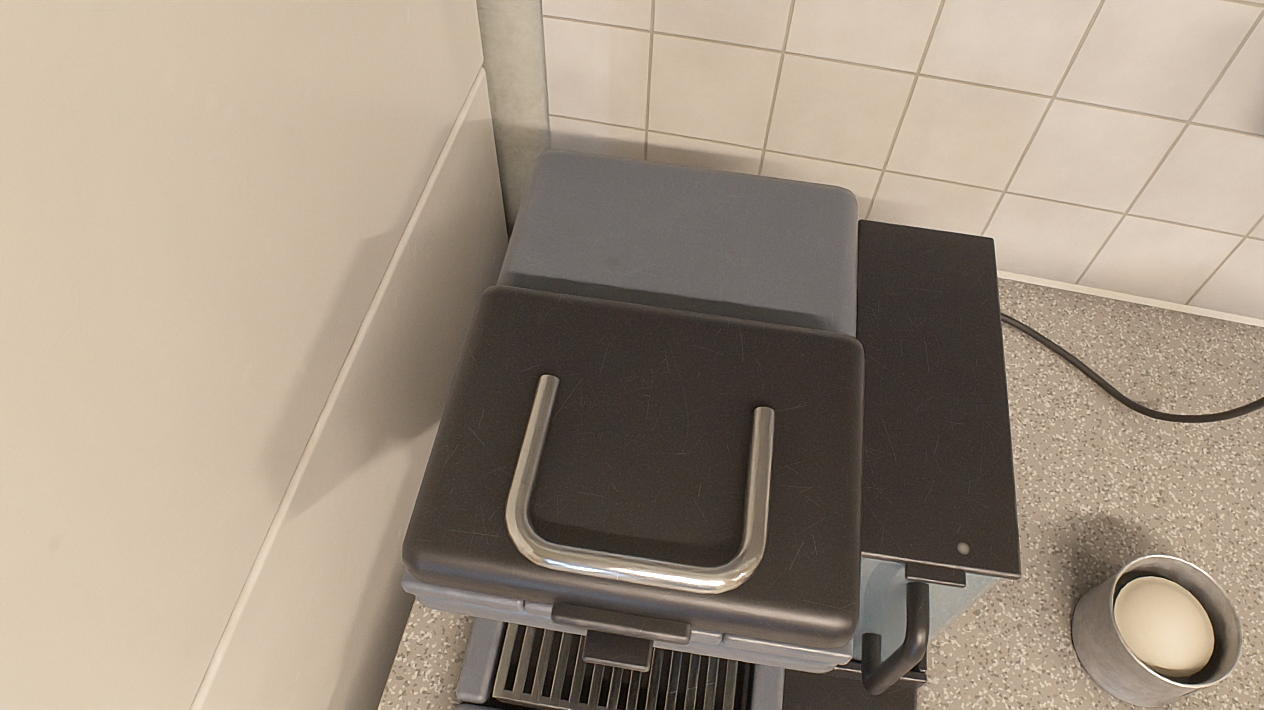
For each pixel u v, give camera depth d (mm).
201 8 335
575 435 406
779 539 380
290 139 422
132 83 305
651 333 437
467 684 557
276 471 472
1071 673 611
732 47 666
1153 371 750
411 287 625
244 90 375
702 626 374
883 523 445
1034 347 761
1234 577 650
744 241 513
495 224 810
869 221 555
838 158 734
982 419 479
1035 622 630
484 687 557
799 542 380
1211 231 708
